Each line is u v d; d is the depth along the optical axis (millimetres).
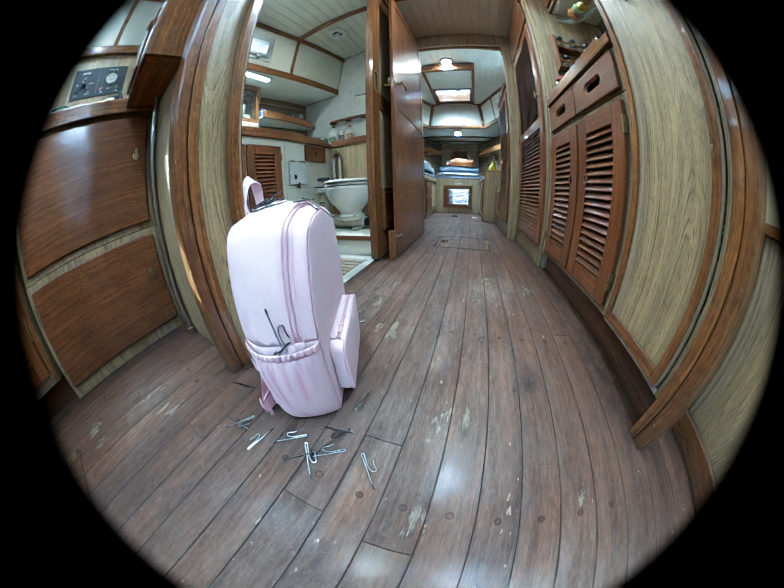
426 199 2746
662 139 138
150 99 206
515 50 863
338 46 1208
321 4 635
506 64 1094
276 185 1186
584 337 485
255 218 263
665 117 106
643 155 209
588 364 388
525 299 735
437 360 487
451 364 471
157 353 388
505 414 325
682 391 94
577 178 562
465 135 3256
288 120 1460
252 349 281
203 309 340
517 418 310
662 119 116
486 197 2456
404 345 545
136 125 224
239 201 377
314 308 286
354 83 1530
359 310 713
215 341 379
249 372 420
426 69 1706
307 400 301
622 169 300
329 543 120
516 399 352
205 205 319
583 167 500
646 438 128
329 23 857
